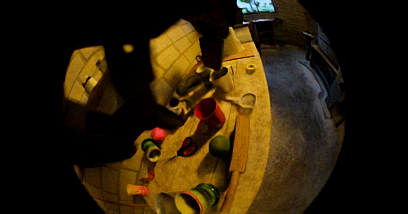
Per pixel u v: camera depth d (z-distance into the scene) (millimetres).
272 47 1485
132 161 359
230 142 220
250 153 213
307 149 410
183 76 749
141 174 370
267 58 1451
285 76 1024
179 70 699
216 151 205
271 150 723
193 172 261
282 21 707
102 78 147
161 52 527
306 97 657
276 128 812
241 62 455
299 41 862
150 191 270
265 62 1425
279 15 635
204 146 302
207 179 226
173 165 315
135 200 247
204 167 256
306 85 698
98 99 181
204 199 126
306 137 487
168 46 568
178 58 678
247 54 457
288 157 549
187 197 158
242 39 649
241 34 630
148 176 329
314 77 579
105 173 158
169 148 379
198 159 284
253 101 287
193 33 800
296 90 812
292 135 638
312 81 610
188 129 385
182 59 715
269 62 1366
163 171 318
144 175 354
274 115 902
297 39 868
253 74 361
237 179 145
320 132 329
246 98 319
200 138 329
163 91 588
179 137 385
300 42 857
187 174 266
